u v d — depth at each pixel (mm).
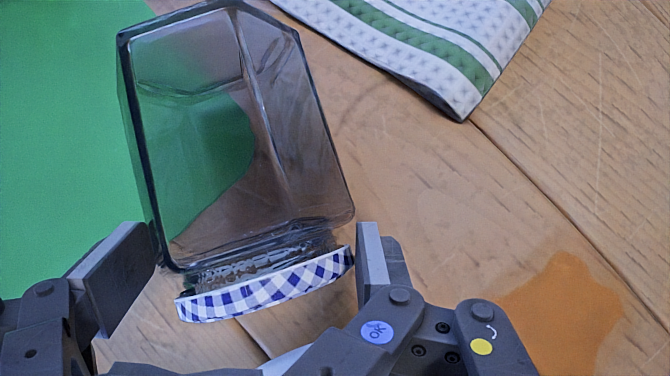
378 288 95
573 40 191
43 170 180
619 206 172
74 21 198
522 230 171
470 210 174
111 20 197
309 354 65
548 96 184
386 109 184
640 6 195
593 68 187
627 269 166
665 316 160
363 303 97
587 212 172
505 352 70
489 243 170
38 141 184
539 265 168
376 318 81
